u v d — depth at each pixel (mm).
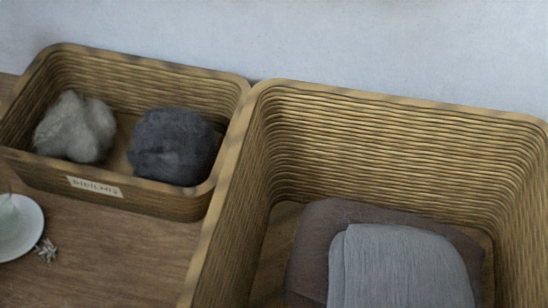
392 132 789
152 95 926
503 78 916
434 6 852
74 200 822
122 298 725
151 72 909
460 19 862
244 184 704
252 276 762
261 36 901
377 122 783
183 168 821
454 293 634
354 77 933
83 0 886
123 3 884
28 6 900
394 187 837
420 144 796
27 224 775
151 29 908
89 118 854
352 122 786
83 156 824
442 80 925
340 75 932
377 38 889
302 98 773
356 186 841
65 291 718
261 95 755
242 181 694
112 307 714
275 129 797
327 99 771
